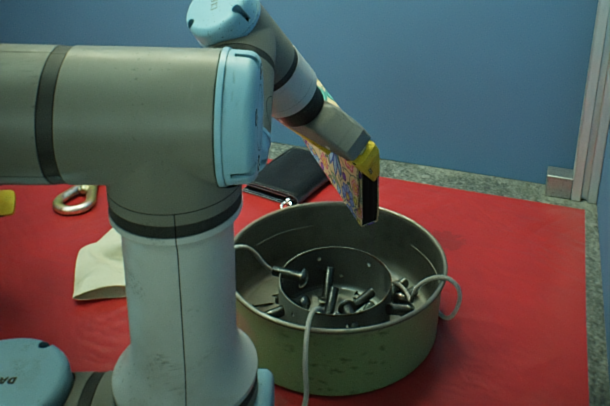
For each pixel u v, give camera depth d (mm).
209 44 641
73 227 1046
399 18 1206
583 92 1173
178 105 377
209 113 378
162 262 412
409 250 946
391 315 898
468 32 1186
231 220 422
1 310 877
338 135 745
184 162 384
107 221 1064
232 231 441
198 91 381
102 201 1115
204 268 423
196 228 404
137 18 1320
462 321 897
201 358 445
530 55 1174
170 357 439
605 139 1146
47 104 372
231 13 628
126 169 384
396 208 1137
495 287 964
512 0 1154
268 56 646
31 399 467
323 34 1246
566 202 1184
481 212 1139
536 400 786
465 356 841
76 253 988
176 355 438
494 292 954
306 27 1249
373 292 897
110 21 1335
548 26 1153
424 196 1176
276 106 713
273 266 873
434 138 1257
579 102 1179
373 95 1259
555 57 1166
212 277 429
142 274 419
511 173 1244
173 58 393
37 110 371
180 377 444
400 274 967
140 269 418
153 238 400
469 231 1086
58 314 874
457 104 1228
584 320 912
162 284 418
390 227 959
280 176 1168
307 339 725
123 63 387
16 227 1040
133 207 395
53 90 375
